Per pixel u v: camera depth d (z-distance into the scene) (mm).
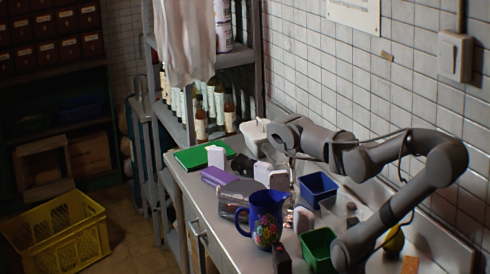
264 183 1795
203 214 1679
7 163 3674
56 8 3623
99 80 4132
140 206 3728
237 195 1639
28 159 3765
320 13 1791
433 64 1291
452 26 1202
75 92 4077
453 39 1150
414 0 1320
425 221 1366
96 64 3739
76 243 3036
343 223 1563
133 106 3220
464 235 1265
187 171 1954
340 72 1730
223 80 2862
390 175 1547
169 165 2035
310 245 1449
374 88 1560
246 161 1896
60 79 4004
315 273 1350
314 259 1326
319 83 1876
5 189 3691
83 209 3397
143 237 3380
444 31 1191
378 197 1569
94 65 3735
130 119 3601
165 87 2803
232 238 1545
